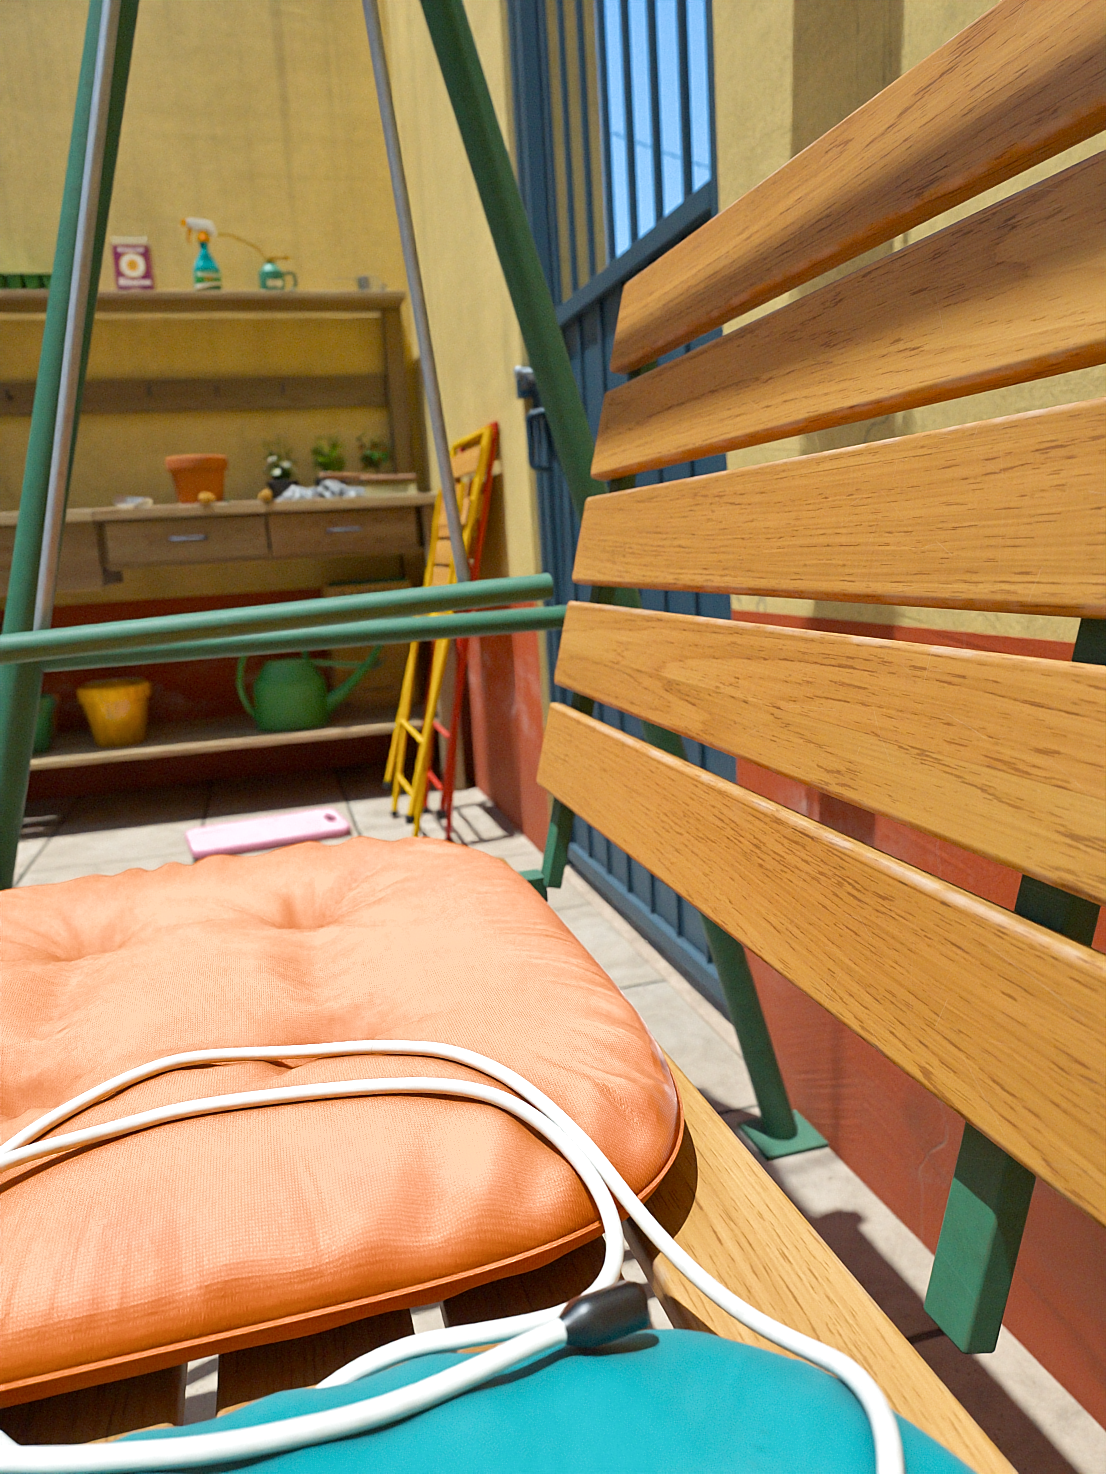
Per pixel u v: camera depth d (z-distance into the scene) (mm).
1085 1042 307
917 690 406
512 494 2411
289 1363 341
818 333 522
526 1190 359
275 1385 333
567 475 1063
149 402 3317
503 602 879
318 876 691
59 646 790
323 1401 263
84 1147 381
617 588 1083
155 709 3485
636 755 676
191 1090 414
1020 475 367
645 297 787
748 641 548
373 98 3385
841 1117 1203
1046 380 783
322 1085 398
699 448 649
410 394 3551
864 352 478
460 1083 390
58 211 3200
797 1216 399
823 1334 340
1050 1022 320
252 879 683
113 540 2843
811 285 1085
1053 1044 318
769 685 519
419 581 3587
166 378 3320
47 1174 366
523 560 2375
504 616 1065
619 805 692
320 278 3423
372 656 3197
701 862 564
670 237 1464
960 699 381
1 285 3040
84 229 771
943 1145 1013
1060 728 333
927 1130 1037
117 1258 328
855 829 1109
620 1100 402
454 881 646
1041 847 333
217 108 3272
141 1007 498
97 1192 354
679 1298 361
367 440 3536
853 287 495
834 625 1108
